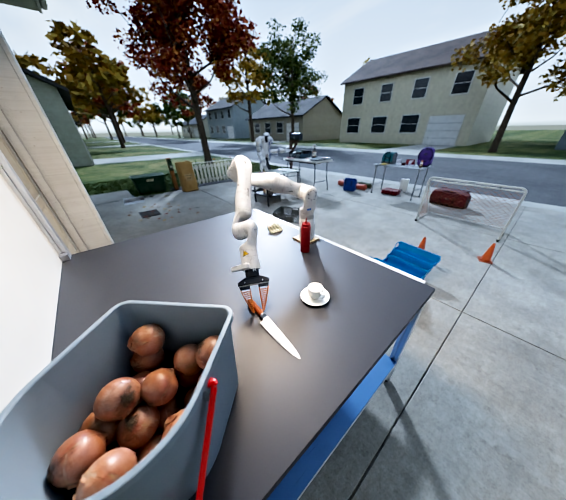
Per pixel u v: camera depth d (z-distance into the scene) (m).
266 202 4.669
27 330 0.624
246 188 0.890
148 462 0.261
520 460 1.007
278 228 1.479
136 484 0.274
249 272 0.812
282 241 1.350
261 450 0.470
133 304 0.508
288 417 0.523
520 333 1.621
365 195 5.028
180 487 0.362
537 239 2.951
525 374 1.354
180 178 5.439
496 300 1.932
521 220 3.551
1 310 0.561
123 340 0.515
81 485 0.299
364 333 0.734
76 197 1.682
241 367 0.636
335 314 0.811
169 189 5.827
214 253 1.231
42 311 0.750
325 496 0.918
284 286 0.961
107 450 0.413
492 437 1.083
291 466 0.457
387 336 0.722
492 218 3.648
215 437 0.438
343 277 1.013
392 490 0.930
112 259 1.191
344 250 1.237
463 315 1.785
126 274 1.063
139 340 0.474
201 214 4.062
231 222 1.644
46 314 0.766
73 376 0.406
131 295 0.925
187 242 1.359
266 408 0.541
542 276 2.228
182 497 0.384
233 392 0.548
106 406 0.383
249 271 0.813
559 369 1.378
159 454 0.271
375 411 1.190
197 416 0.348
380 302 0.863
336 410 0.541
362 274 1.031
